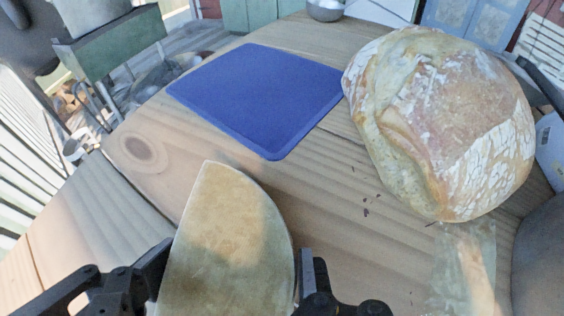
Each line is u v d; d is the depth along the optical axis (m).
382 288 0.108
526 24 0.890
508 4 0.826
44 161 0.593
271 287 0.088
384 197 0.147
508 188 0.091
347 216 0.139
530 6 0.869
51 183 0.578
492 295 0.090
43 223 0.120
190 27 2.698
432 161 0.096
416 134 0.103
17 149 0.448
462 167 0.090
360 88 0.152
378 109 0.125
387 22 1.372
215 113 0.201
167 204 0.144
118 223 0.131
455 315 0.089
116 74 1.931
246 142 0.177
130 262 0.114
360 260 0.120
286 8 1.660
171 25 2.954
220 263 0.094
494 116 0.085
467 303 0.092
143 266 0.076
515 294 0.082
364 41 0.325
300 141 0.181
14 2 0.412
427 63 0.103
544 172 0.147
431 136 0.096
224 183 0.122
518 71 0.177
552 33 0.780
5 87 0.677
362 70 0.155
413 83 0.104
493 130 0.084
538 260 0.075
